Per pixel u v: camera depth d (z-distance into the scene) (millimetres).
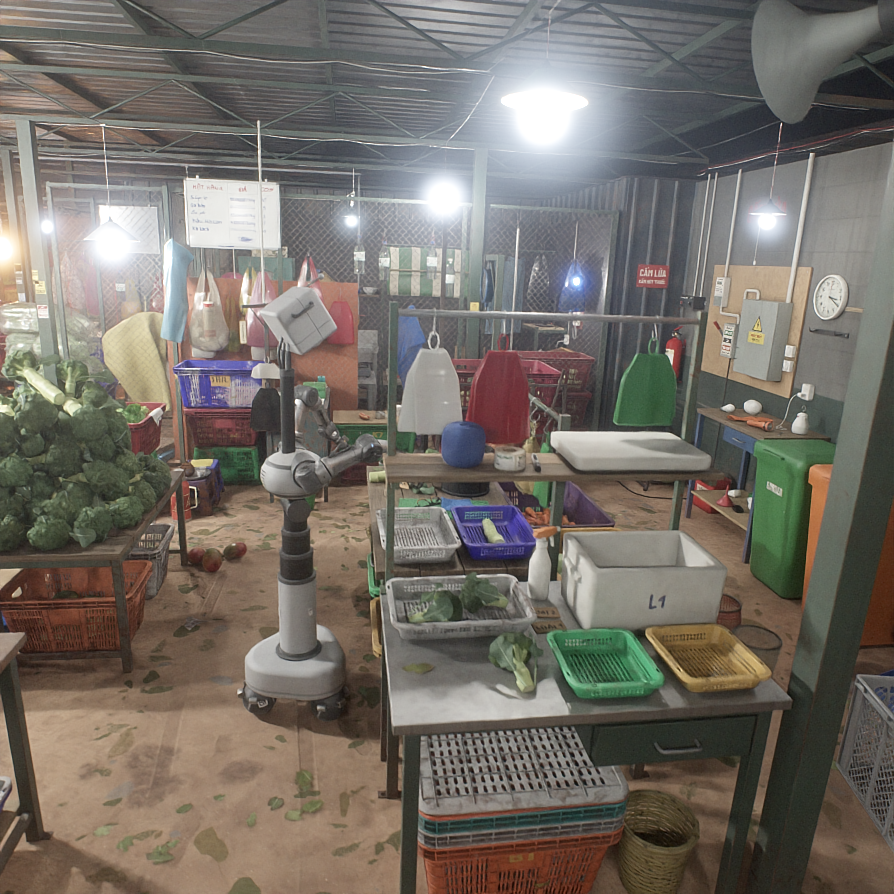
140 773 2452
